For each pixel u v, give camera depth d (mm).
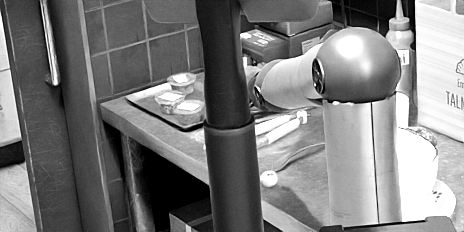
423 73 2201
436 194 1948
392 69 1286
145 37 2561
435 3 2199
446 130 2188
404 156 1978
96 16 2479
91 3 2464
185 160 2230
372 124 1288
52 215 2748
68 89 2618
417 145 1958
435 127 2213
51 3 2564
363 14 2618
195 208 2605
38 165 2691
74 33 2499
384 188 1308
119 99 2529
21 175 4407
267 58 2530
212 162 1136
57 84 2605
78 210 2785
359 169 1300
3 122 4381
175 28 2599
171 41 2602
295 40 2560
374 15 2585
